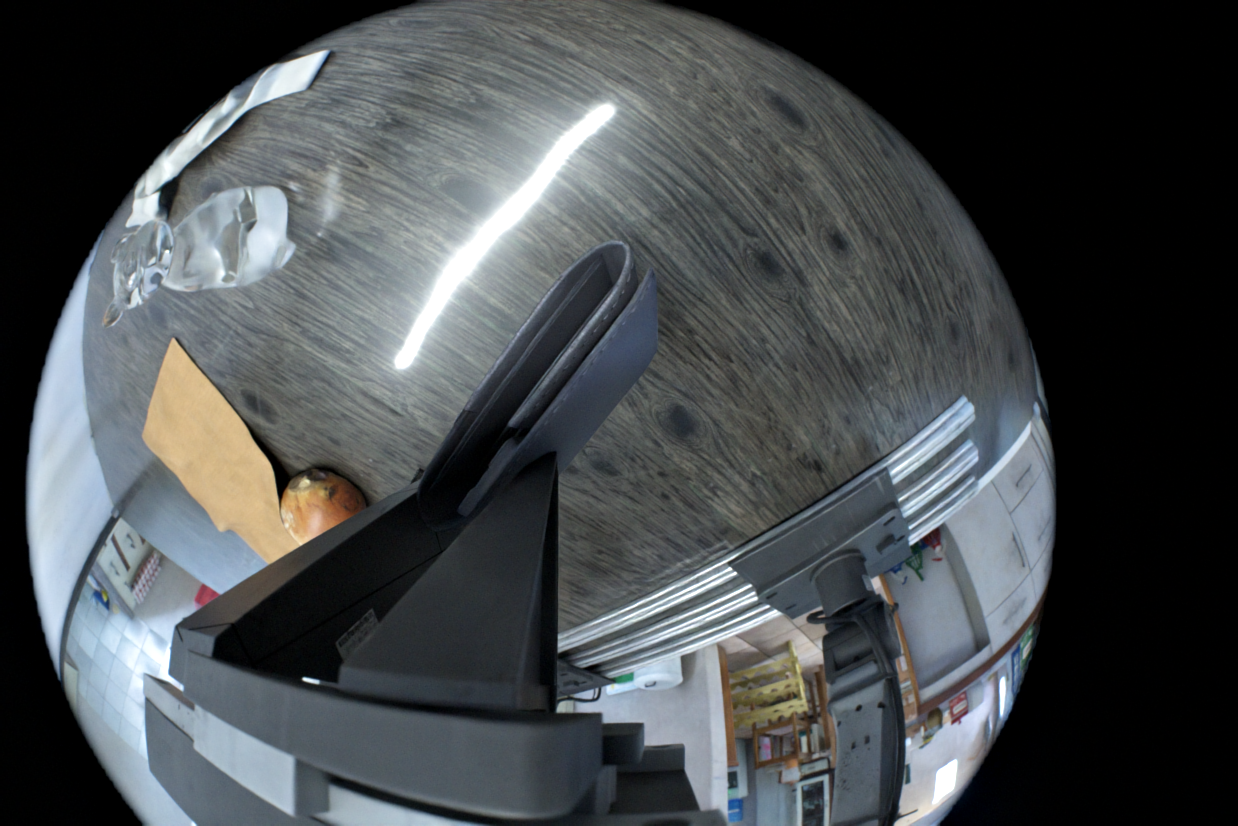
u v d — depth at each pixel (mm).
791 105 101
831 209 149
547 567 101
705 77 107
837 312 199
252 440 331
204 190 150
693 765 1540
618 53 105
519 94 134
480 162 169
